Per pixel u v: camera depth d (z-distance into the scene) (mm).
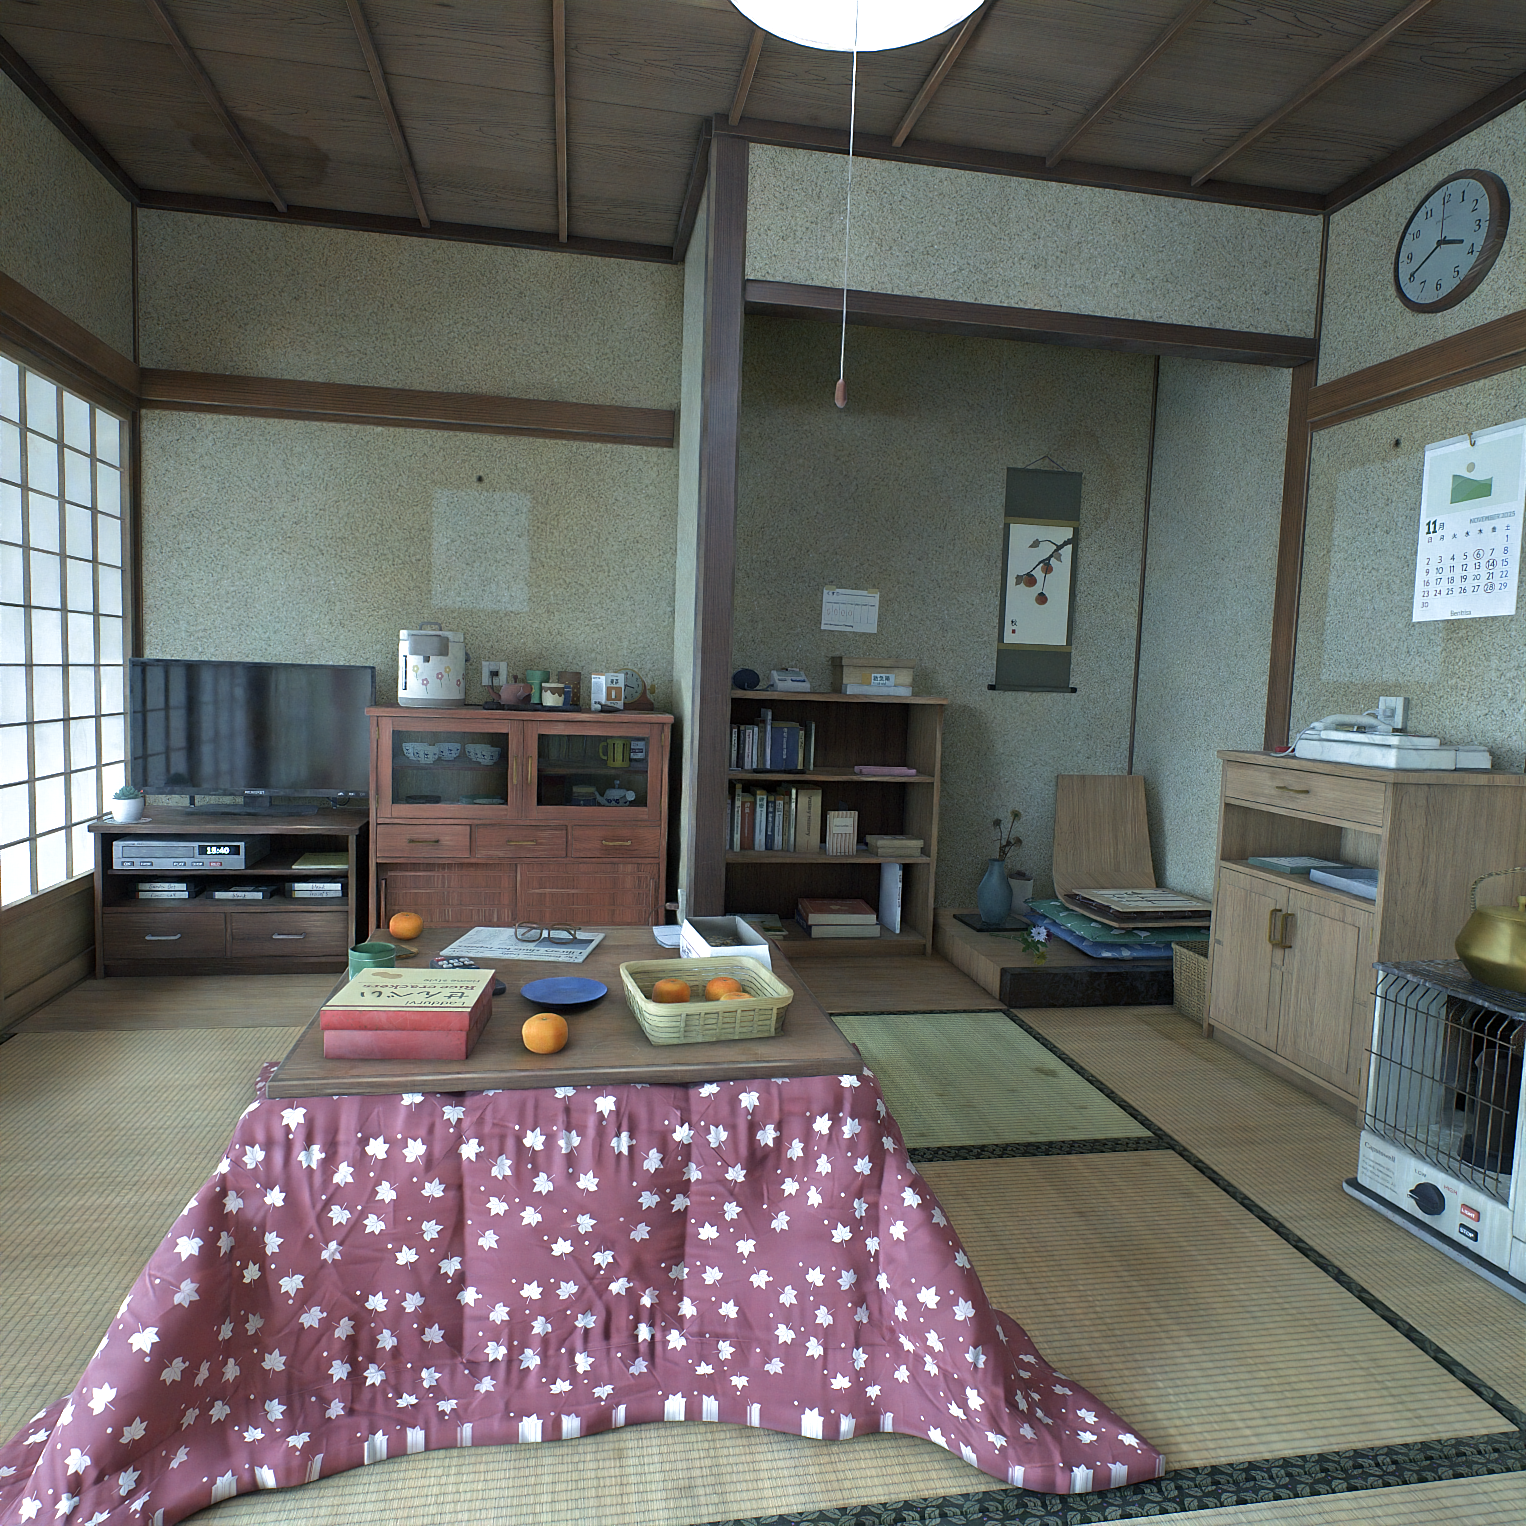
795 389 3691
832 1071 1475
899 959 3556
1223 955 2810
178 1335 1197
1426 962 1997
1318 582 3054
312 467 3431
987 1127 2252
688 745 3169
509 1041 1504
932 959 3571
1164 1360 1493
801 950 3543
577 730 3226
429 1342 1345
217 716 3287
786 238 2776
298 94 2664
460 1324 1361
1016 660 3912
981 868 3981
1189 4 2186
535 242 3460
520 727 3194
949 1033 2843
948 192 2842
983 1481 1255
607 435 3578
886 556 3805
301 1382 1279
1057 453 3886
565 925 2023
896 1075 2528
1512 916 1822
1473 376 2526
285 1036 2642
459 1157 1348
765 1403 1330
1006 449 3850
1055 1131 2244
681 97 2616
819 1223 1411
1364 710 2867
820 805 3603
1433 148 2643
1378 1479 1280
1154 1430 1352
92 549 3112
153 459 3344
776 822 3620
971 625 3887
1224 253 3001
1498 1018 1996
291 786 3345
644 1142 1387
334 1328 1306
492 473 3533
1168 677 3811
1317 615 3055
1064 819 3651
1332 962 2410
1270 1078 2597
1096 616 3973
